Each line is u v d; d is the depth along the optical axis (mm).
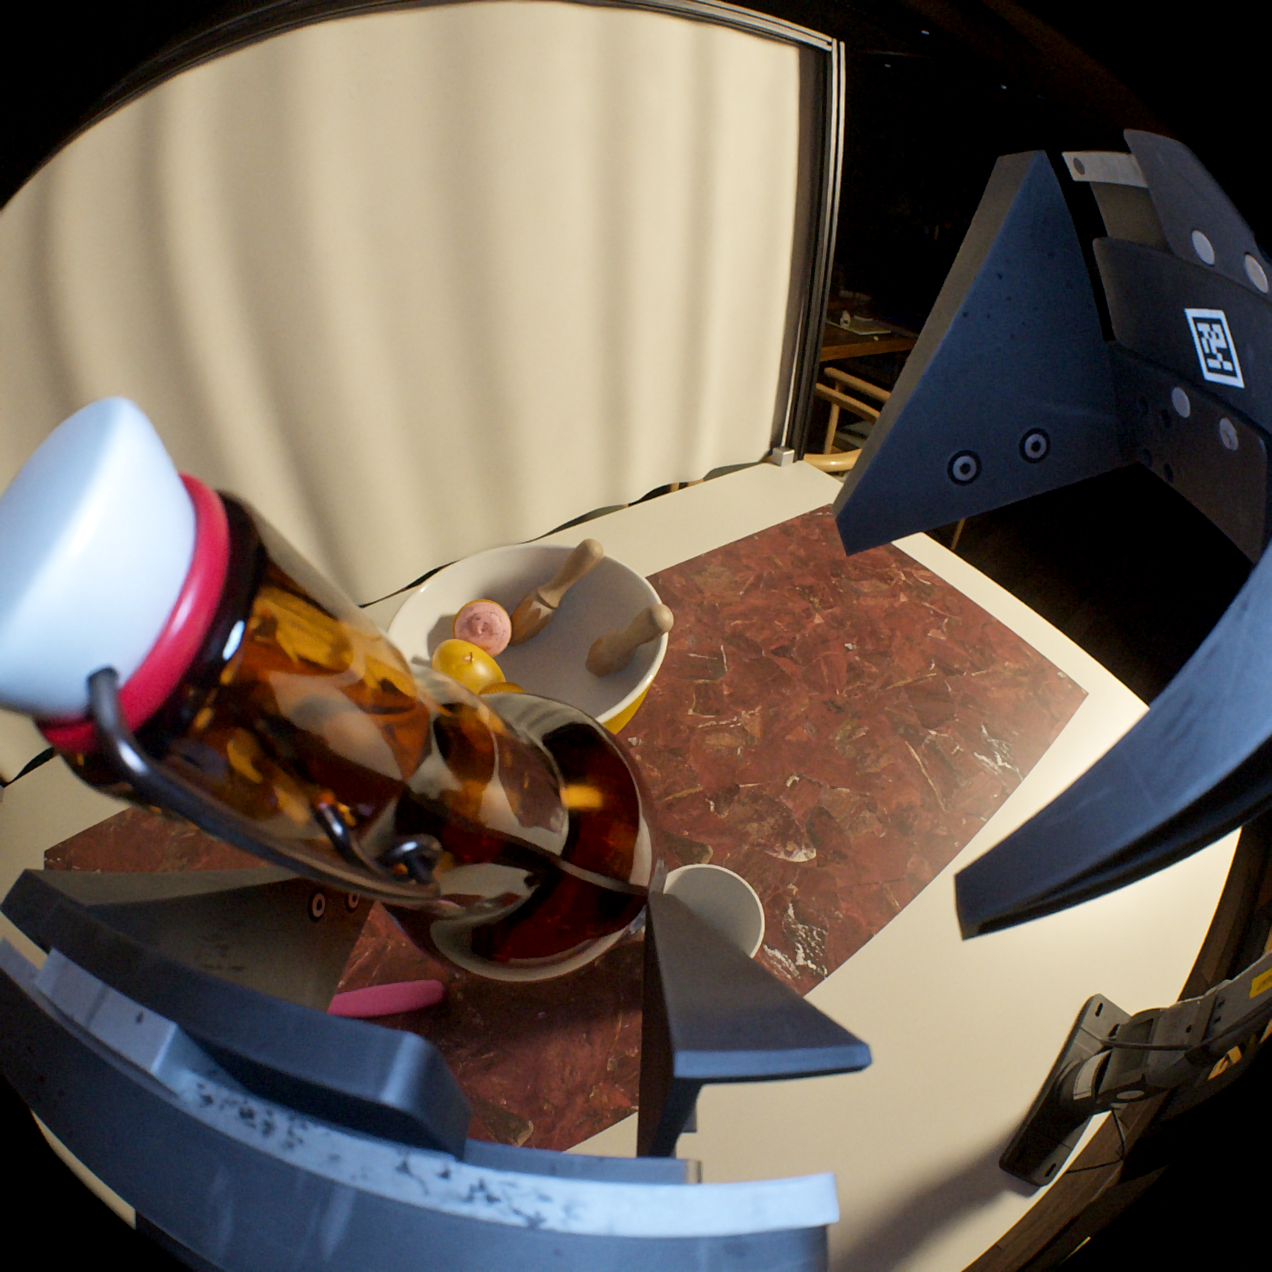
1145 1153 462
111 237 293
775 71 511
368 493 643
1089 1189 486
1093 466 97
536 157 484
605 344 706
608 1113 331
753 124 569
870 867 464
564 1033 376
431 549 763
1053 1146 239
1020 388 91
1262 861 967
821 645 661
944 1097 311
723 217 649
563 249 583
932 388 96
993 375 91
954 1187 248
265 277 429
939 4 699
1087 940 379
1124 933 373
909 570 764
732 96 520
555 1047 368
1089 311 77
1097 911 397
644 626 485
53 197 189
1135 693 1567
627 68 444
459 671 519
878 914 432
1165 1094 593
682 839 494
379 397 588
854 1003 381
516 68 393
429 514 728
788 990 61
